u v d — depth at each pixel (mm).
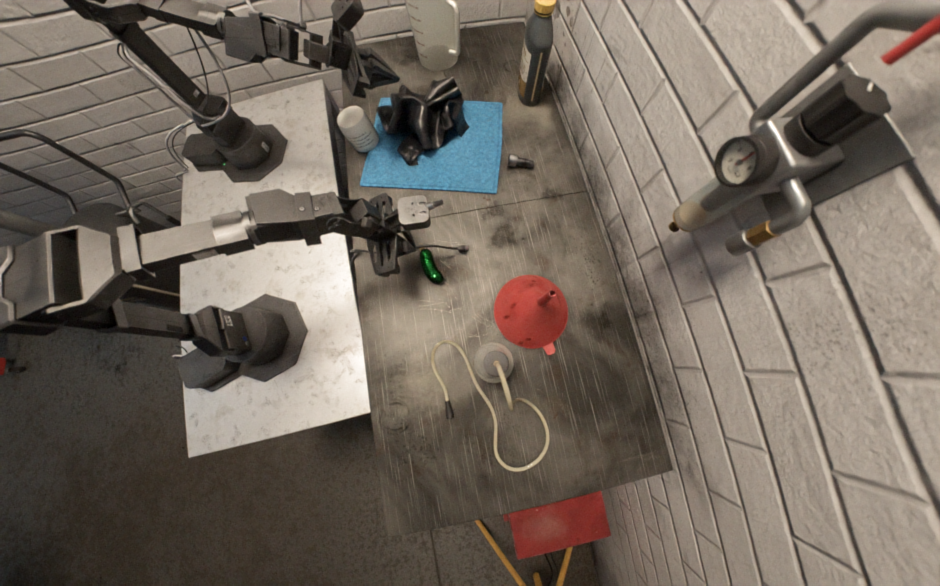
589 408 558
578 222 657
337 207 373
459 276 625
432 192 676
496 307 596
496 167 687
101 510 1253
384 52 793
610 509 921
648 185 479
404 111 639
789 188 226
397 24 788
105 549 1209
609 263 632
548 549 837
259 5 660
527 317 530
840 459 249
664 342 516
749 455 362
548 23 558
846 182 213
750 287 329
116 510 1255
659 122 421
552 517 861
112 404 1385
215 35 404
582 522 856
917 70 161
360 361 641
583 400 562
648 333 562
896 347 199
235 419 608
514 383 571
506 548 1243
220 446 593
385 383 571
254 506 1279
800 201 220
